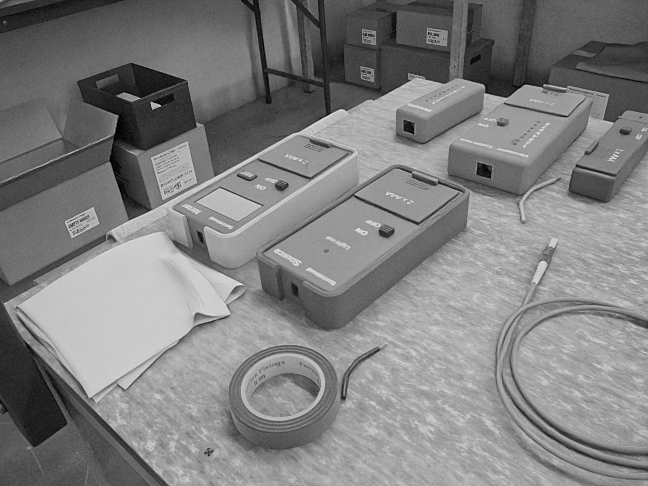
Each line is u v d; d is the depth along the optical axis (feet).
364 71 8.996
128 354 1.102
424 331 1.116
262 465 0.905
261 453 0.922
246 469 0.901
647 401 0.953
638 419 0.926
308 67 8.818
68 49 6.581
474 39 8.211
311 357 1.021
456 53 6.969
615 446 0.878
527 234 1.347
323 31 7.390
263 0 8.438
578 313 1.127
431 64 8.036
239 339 1.132
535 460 0.880
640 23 7.338
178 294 1.232
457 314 1.148
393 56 8.407
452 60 7.052
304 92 9.118
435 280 1.236
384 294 1.210
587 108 1.688
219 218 1.329
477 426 0.936
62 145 6.491
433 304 1.176
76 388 1.058
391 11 8.732
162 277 1.283
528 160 1.433
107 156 5.815
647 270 1.216
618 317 1.111
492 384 1.002
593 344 1.060
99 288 1.266
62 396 1.301
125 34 7.030
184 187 6.729
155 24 7.282
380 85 9.049
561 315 1.126
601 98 6.636
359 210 1.316
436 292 1.205
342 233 1.247
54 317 1.202
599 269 1.229
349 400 0.995
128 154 6.217
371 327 1.134
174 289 1.246
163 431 0.969
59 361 1.116
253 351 1.103
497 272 1.243
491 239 1.340
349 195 1.367
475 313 1.146
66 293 1.248
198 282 1.226
